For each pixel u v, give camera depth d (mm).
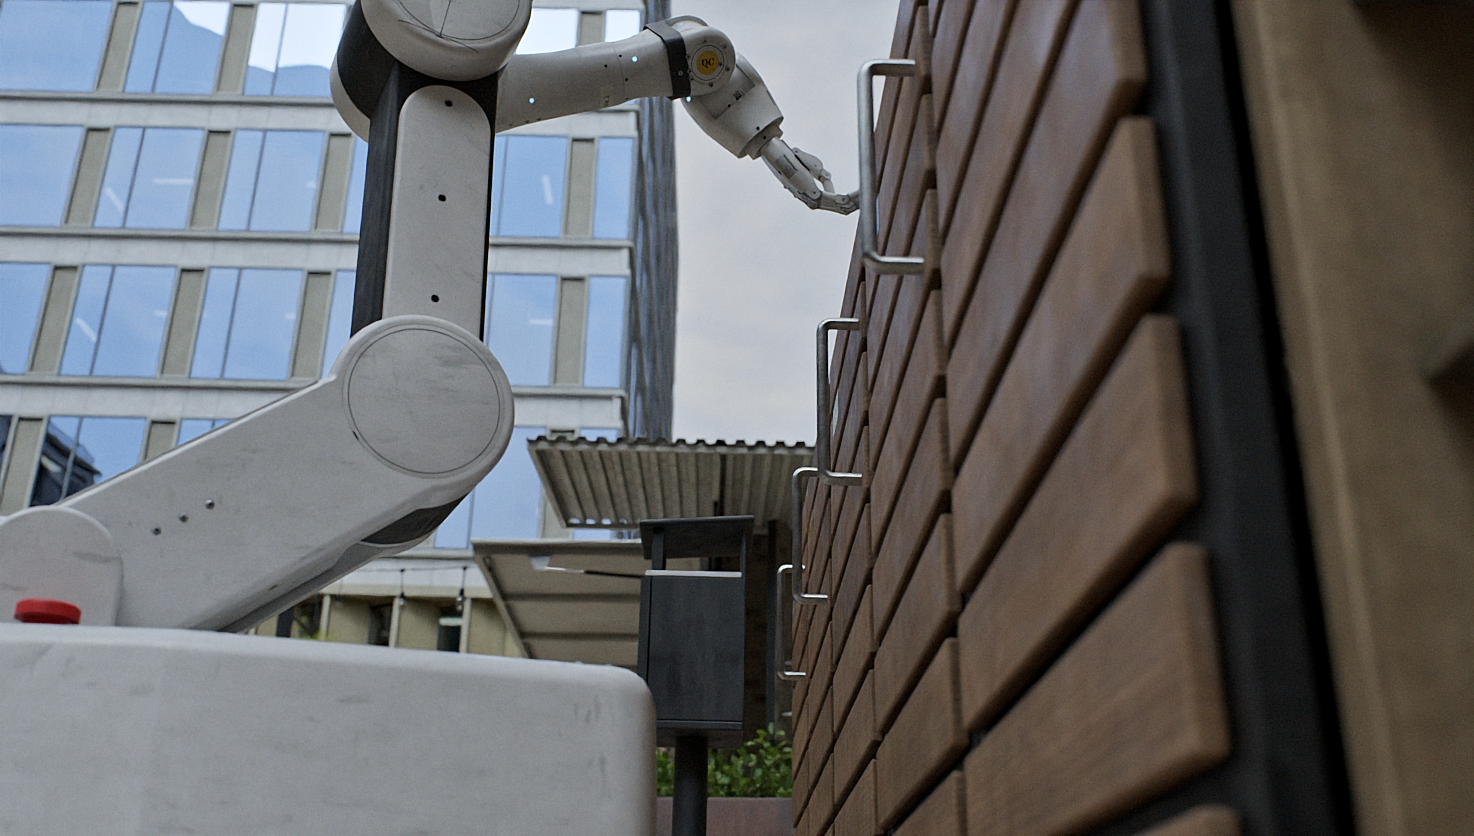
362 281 1285
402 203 1246
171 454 1050
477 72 1327
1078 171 534
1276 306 664
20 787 826
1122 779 458
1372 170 421
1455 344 376
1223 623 403
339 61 1398
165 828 820
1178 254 451
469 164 1290
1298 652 386
